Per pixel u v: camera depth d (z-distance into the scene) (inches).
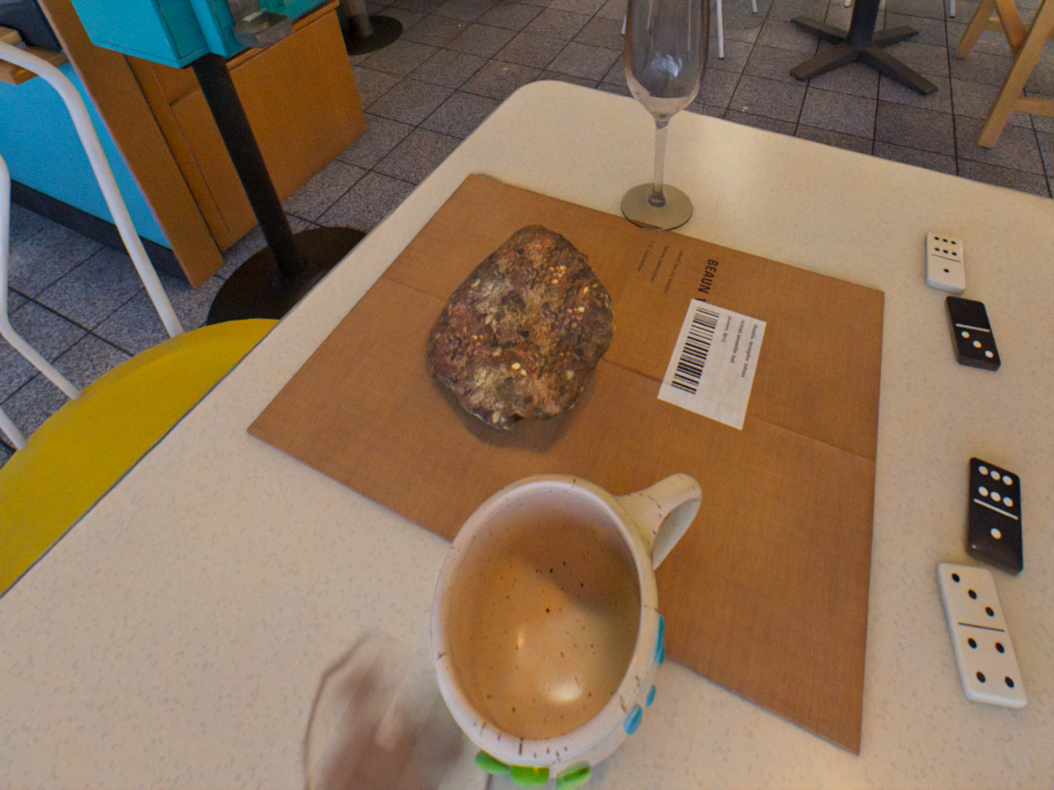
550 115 24.72
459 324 15.27
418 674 10.79
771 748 9.89
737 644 10.89
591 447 13.83
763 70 80.81
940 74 78.76
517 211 20.09
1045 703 10.20
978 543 11.91
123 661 11.01
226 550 12.46
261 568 12.18
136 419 26.18
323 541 12.56
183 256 52.06
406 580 11.97
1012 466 13.33
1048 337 15.88
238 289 52.40
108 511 13.10
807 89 76.98
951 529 12.39
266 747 10.06
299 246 56.07
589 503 10.25
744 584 11.62
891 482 13.16
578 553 11.56
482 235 19.26
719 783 9.59
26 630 11.41
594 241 18.92
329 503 13.15
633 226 19.39
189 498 13.29
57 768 9.88
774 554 12.01
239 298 51.47
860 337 15.91
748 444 13.77
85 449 25.17
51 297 53.46
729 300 16.98
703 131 23.56
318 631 11.33
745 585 11.61
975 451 13.62
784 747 9.90
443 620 8.91
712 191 20.82
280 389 15.35
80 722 10.34
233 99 42.46
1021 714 10.10
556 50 86.75
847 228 19.25
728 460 13.50
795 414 14.30
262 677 10.80
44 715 10.42
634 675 8.30
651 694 9.59
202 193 54.13
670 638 10.99
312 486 13.44
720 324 16.36
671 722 10.19
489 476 13.38
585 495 10.11
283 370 15.78
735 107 74.12
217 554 12.40
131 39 35.94
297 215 61.14
